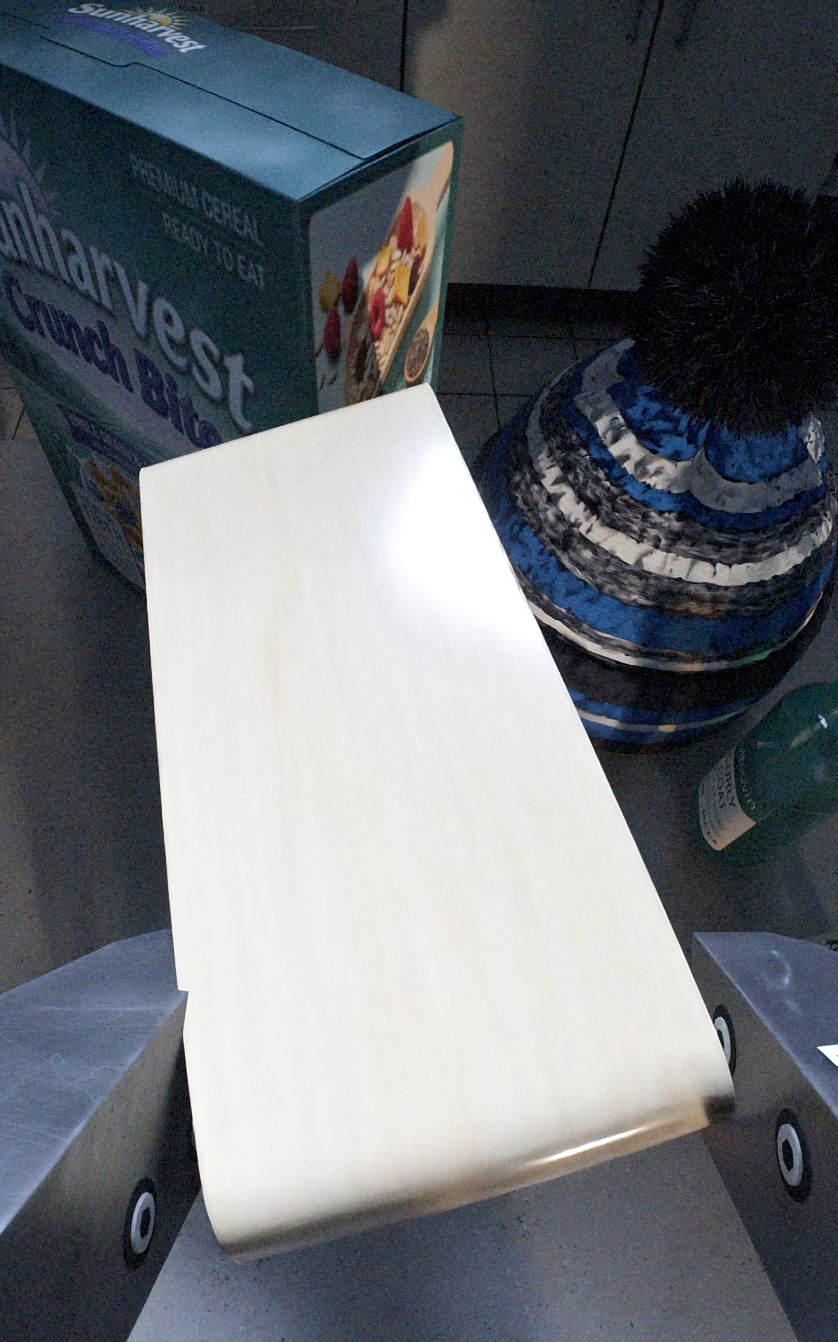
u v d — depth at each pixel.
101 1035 0.076
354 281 0.181
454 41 1.315
